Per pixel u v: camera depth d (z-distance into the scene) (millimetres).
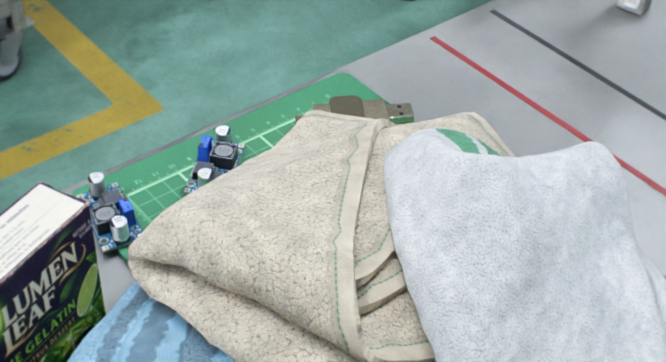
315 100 622
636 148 602
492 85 643
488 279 423
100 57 1973
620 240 467
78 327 477
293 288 420
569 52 670
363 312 434
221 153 571
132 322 455
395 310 442
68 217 446
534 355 431
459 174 429
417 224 441
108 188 559
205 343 444
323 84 634
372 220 463
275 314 434
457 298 422
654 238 549
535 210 433
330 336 416
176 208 459
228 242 435
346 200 464
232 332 430
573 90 640
